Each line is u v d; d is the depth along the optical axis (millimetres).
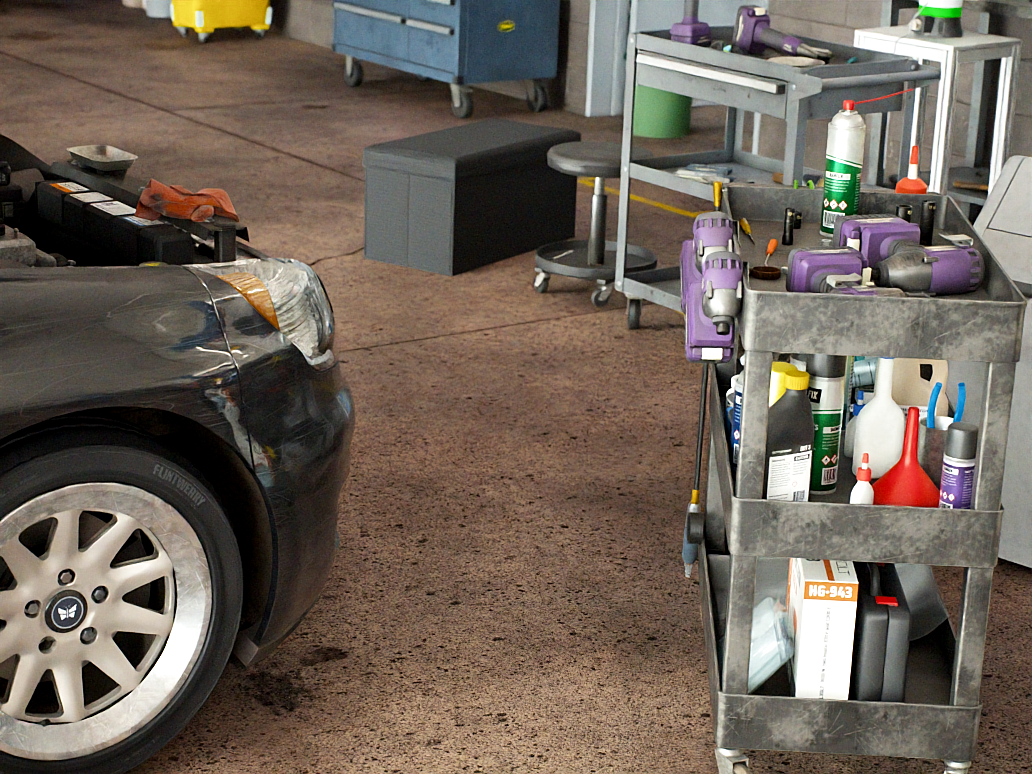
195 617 3459
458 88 9539
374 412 5416
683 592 4341
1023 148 7652
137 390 3229
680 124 9307
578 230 7495
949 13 6722
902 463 3421
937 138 6660
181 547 3412
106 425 3330
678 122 9297
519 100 10118
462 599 4266
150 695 3453
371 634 4086
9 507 3196
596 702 3832
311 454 3562
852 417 3888
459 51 9428
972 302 3156
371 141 8980
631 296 6180
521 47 9617
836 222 3615
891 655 3398
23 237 3913
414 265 6872
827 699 3362
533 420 5398
